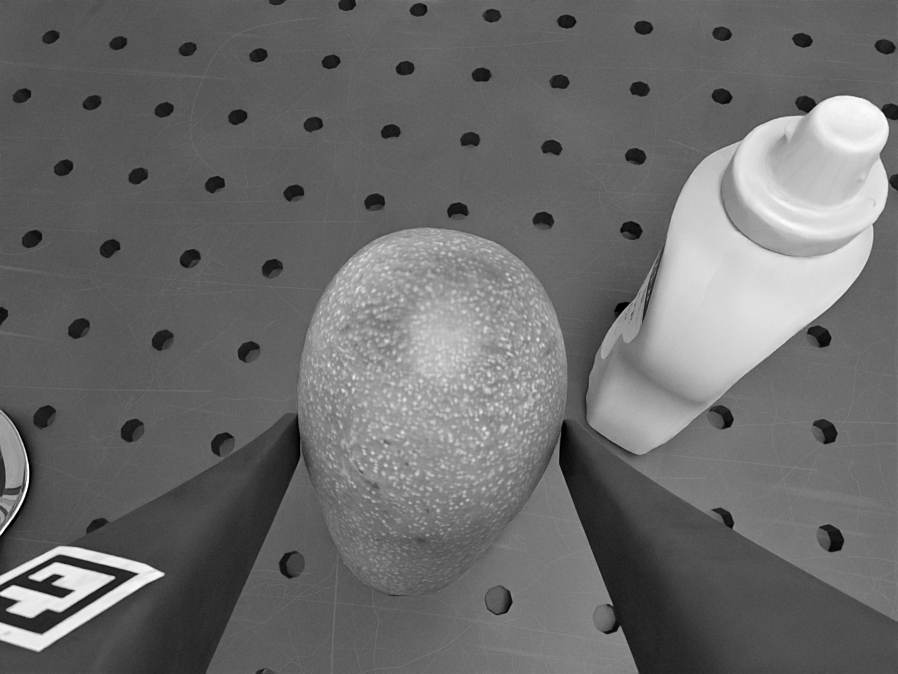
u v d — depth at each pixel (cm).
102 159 40.1
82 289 36.7
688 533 9.7
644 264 35.6
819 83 39.5
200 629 9.0
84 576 8.0
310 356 13.6
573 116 39.5
